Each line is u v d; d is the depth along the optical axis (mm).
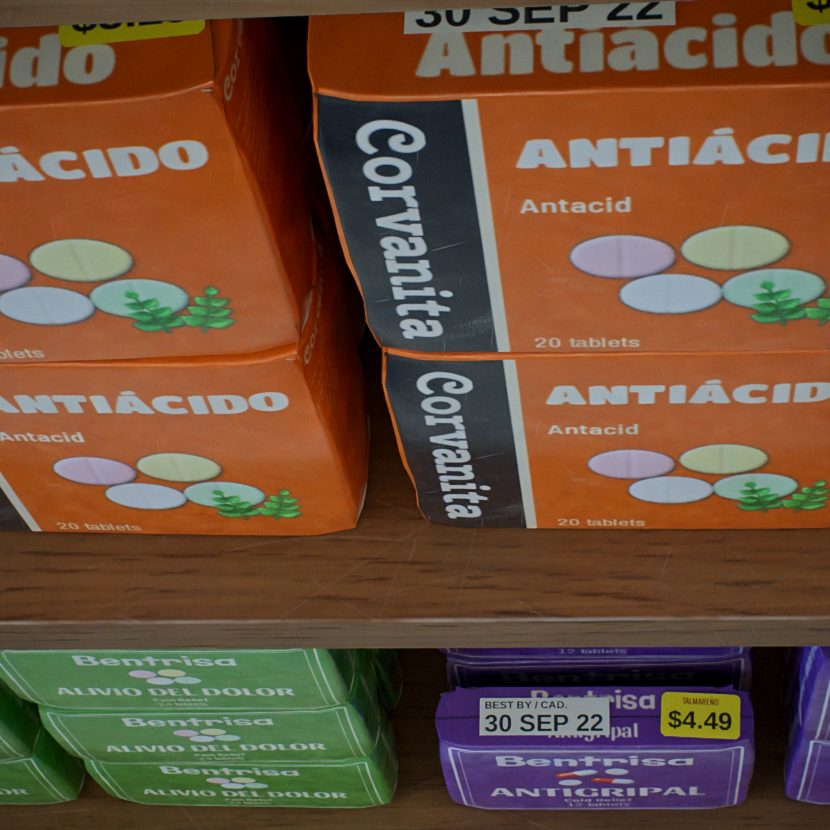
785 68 293
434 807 655
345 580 443
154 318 362
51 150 315
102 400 391
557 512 434
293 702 557
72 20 248
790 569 434
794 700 598
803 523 434
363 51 302
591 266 339
